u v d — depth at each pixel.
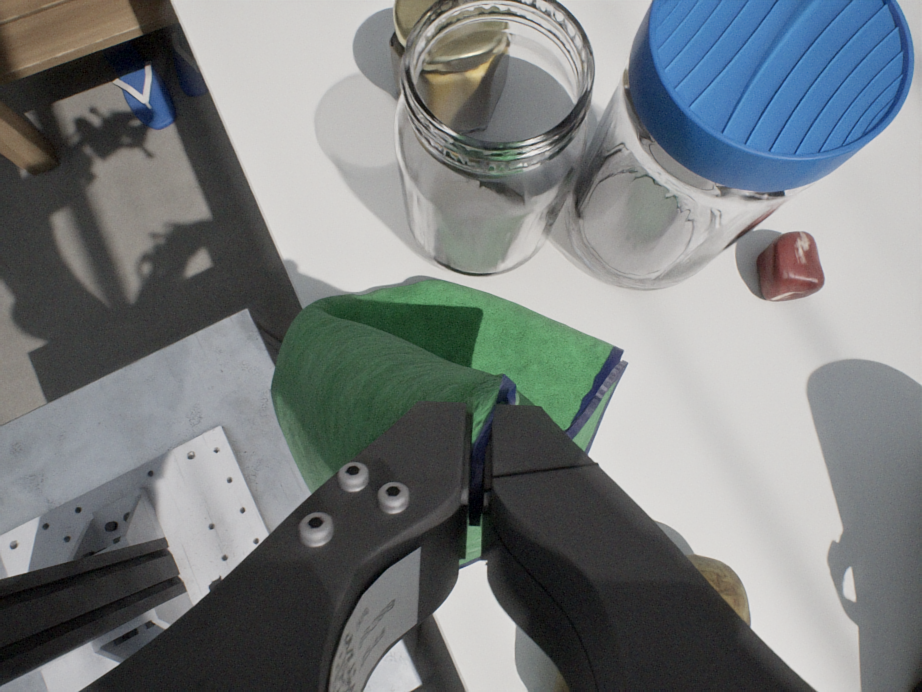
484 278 0.322
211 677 0.056
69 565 0.447
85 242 1.177
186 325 1.145
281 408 0.272
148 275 1.165
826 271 0.327
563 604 0.075
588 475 0.083
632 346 0.316
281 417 0.274
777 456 0.305
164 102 1.233
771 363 0.315
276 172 0.334
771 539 0.296
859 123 0.182
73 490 0.621
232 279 1.167
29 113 1.236
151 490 0.613
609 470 0.302
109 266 1.168
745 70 0.186
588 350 0.304
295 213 0.329
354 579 0.068
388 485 0.077
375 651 0.078
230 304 1.156
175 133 1.232
